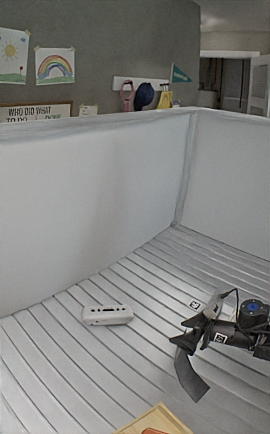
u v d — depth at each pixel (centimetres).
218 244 98.3
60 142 68.7
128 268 89.6
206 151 108.6
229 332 36.2
